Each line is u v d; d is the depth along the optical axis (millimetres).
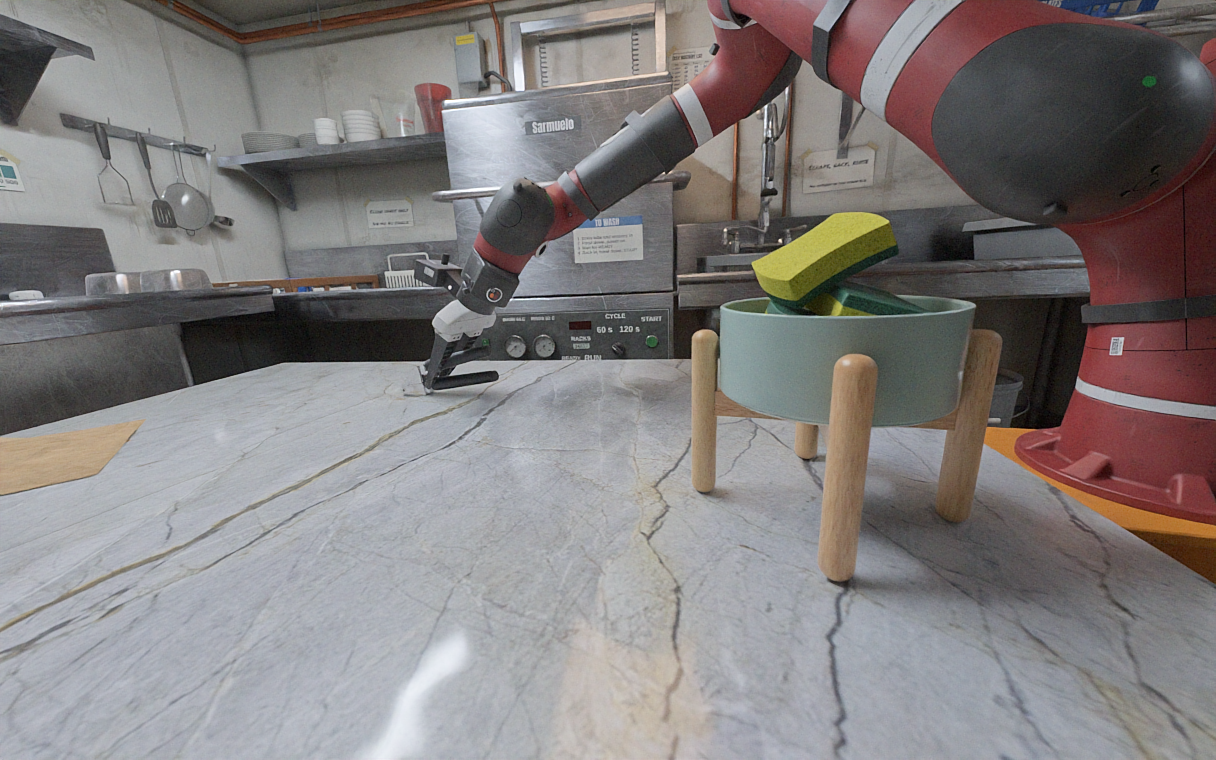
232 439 622
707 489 408
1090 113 293
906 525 349
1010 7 323
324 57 1996
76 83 1475
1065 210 328
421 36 1904
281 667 251
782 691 222
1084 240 444
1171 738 192
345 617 285
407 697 229
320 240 2230
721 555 325
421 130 2006
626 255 1272
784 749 196
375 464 514
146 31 1673
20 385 885
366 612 289
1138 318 404
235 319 1552
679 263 1923
